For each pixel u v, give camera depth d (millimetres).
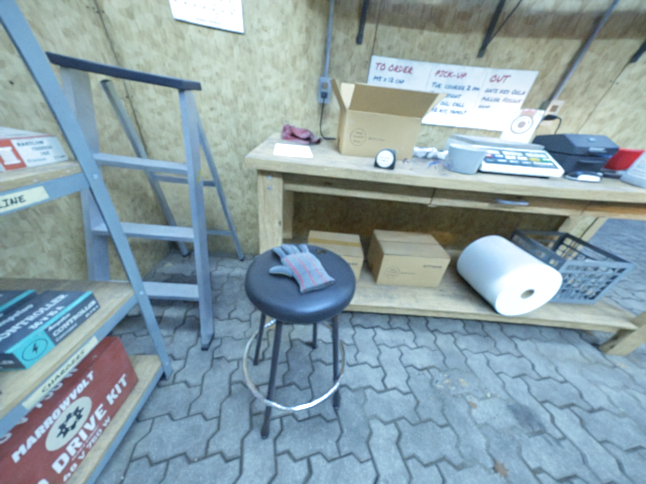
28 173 501
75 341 618
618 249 2615
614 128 1448
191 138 933
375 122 950
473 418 1030
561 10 1191
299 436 903
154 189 1302
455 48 1231
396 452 899
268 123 1377
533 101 1359
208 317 1139
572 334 1509
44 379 560
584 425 1083
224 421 919
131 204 1365
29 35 493
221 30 1180
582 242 1475
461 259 1390
